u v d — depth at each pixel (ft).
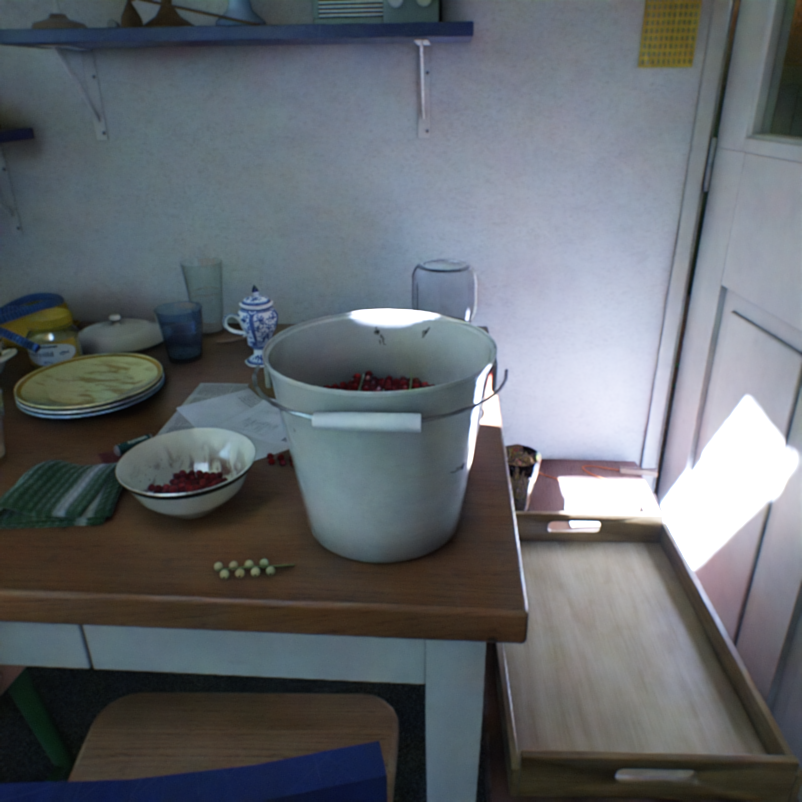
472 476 2.755
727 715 2.848
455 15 3.816
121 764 2.693
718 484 4.090
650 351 4.544
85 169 4.303
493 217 4.255
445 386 1.932
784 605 3.409
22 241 4.525
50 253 4.546
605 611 3.415
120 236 4.466
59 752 3.644
